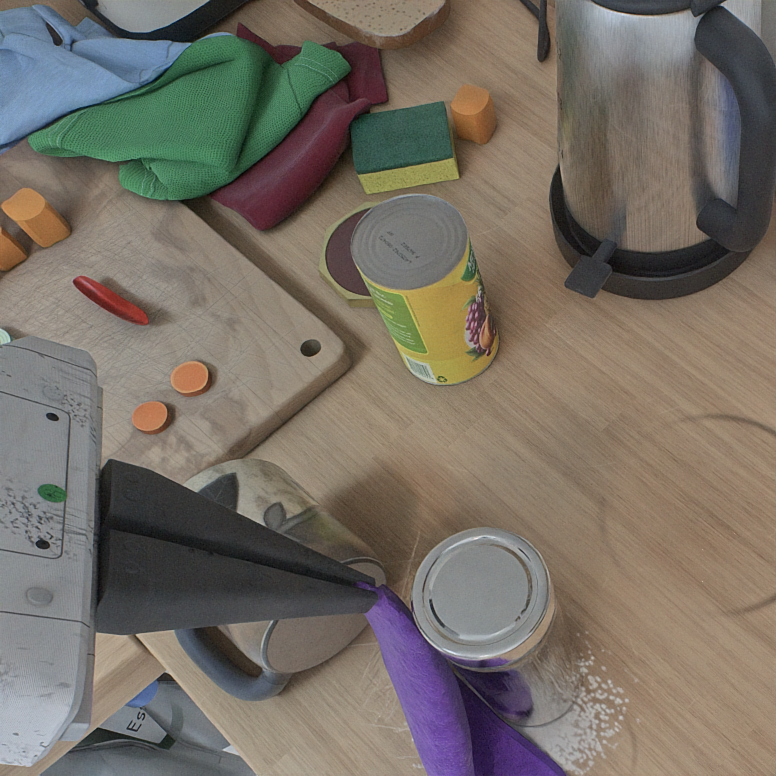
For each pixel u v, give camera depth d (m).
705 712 0.501
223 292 0.627
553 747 0.499
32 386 0.280
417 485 0.576
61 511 0.259
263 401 0.589
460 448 0.584
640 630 0.524
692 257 0.599
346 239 0.652
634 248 0.589
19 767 0.537
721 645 0.516
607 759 0.495
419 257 0.519
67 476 0.267
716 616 0.523
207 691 0.530
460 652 0.351
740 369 0.591
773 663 0.509
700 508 0.553
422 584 0.364
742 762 0.488
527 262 0.642
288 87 0.694
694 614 0.525
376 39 0.685
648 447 0.573
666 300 0.619
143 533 0.290
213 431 0.582
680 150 0.520
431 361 0.579
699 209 0.562
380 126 0.670
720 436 0.572
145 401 0.595
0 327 0.627
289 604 0.317
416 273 0.515
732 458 0.565
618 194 0.552
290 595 0.314
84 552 0.256
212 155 0.658
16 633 0.229
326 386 0.608
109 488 0.286
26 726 0.230
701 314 0.611
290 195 0.660
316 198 0.680
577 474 0.569
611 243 0.590
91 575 0.255
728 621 0.521
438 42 0.734
